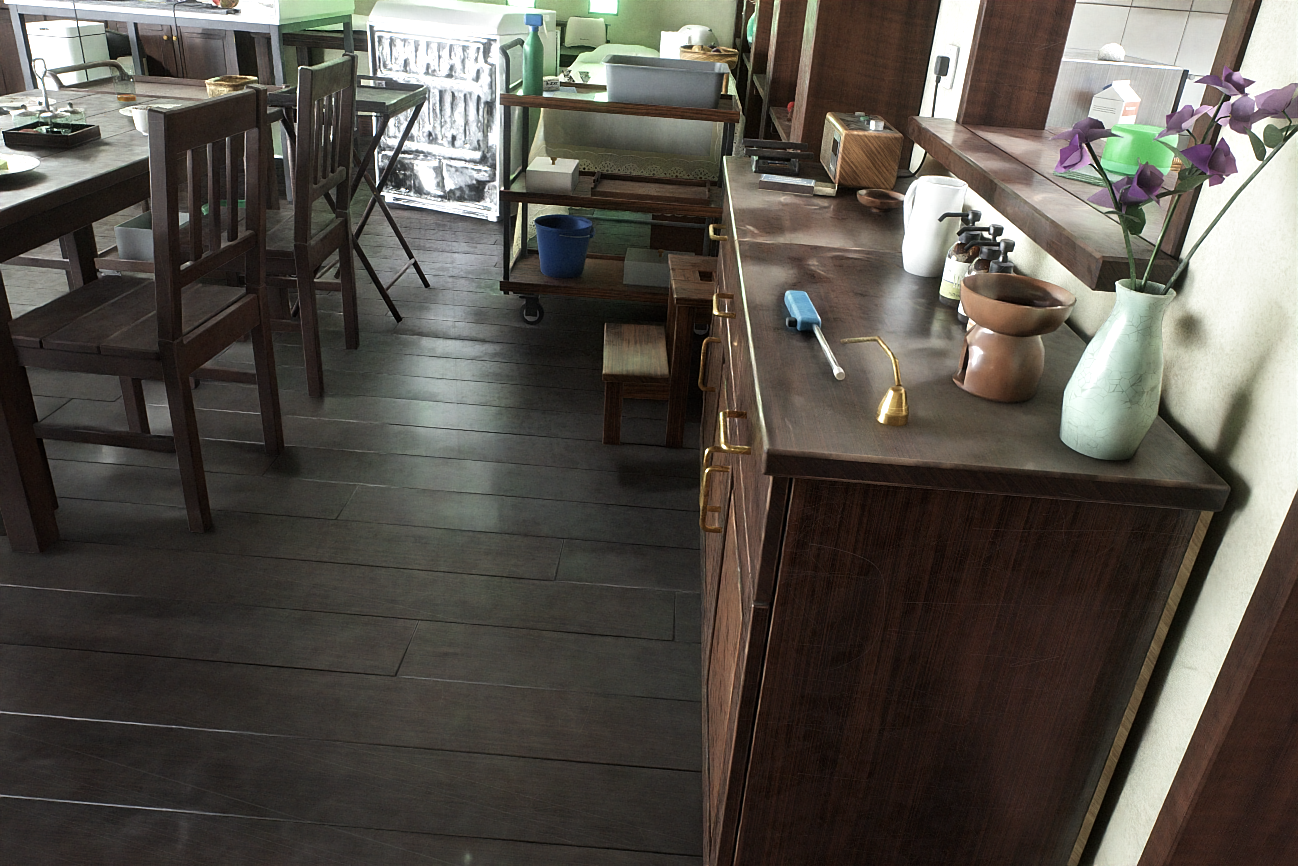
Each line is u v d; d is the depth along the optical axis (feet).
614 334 9.418
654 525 7.723
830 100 7.440
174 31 19.260
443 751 5.424
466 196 15.827
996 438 3.130
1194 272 3.373
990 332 3.361
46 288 11.622
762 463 2.982
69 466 7.931
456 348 10.791
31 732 5.343
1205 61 8.253
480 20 14.583
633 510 7.909
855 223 5.660
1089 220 3.906
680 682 6.071
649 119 12.546
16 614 6.226
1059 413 3.348
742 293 4.345
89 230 11.122
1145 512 3.041
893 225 5.680
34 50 17.035
